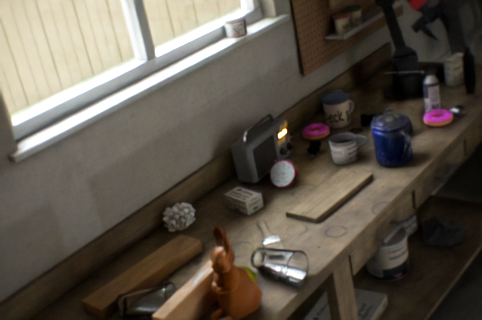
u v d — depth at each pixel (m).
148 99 2.329
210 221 2.368
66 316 2.023
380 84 3.227
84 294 2.109
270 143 2.562
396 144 2.424
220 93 2.594
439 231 3.239
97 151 2.193
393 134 2.409
